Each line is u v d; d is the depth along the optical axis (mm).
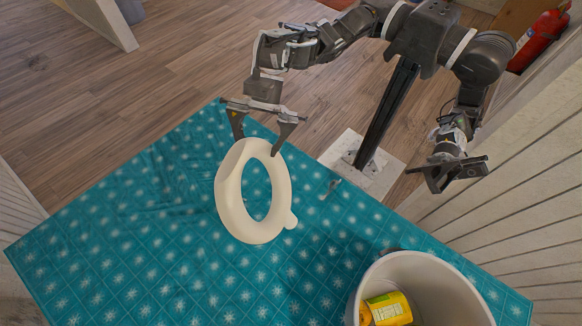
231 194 396
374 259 759
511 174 795
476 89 640
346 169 1211
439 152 577
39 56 2318
